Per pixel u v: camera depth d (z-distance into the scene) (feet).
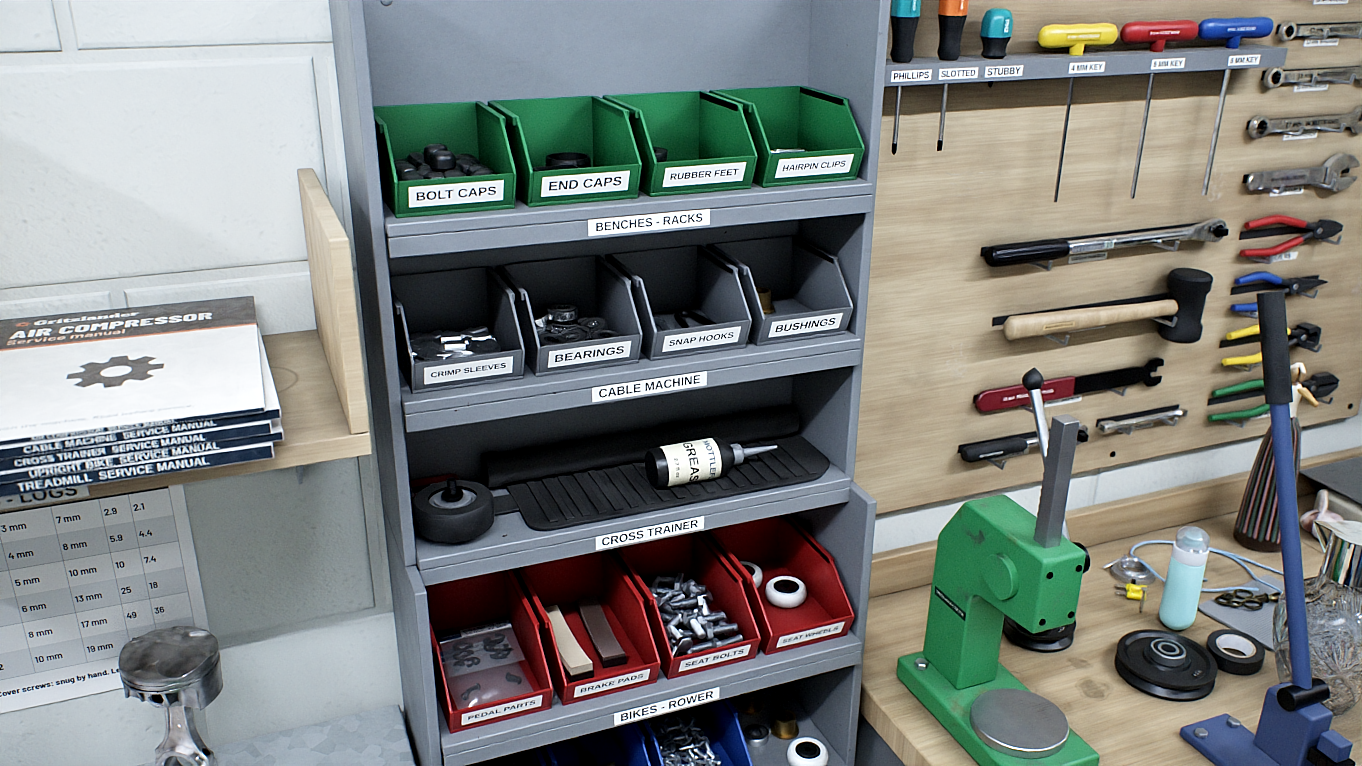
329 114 3.498
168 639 3.686
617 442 4.094
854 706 4.390
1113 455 5.306
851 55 3.719
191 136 3.361
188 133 3.355
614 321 3.823
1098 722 4.242
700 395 4.329
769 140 4.018
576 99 3.696
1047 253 4.589
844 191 3.672
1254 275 5.179
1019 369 4.891
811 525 4.484
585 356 3.571
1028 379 3.974
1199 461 5.651
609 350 3.591
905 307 4.534
